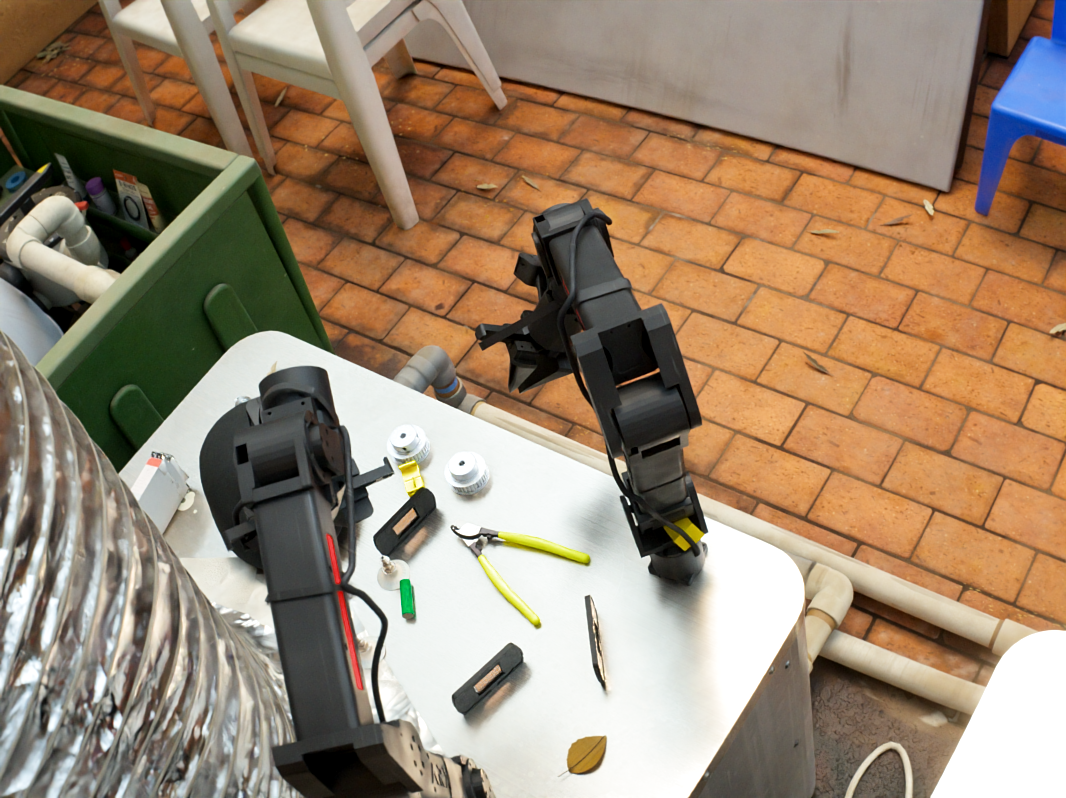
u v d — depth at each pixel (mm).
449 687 1317
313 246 2902
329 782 858
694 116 2827
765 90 2696
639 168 2790
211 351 2014
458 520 1446
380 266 2791
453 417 1570
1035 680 1140
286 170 3139
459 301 2651
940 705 1794
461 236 2791
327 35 2480
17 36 3977
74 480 890
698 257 2560
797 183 2633
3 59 3963
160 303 1873
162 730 946
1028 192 2447
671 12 2792
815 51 2594
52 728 785
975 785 1088
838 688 1862
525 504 1453
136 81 3394
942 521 2007
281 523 877
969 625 1809
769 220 2578
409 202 2811
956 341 2246
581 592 1355
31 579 784
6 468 797
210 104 3036
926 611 1852
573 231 1140
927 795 1702
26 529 798
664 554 1292
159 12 3077
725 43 2727
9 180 2531
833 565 1946
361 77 2571
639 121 2905
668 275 2547
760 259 2512
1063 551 1901
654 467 1108
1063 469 2002
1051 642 1161
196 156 1992
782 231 2548
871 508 2062
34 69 3999
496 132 3014
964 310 2289
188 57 2938
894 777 1737
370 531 1484
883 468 2108
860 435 2167
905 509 2042
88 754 836
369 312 2699
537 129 2981
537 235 1303
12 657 748
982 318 2265
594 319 1032
